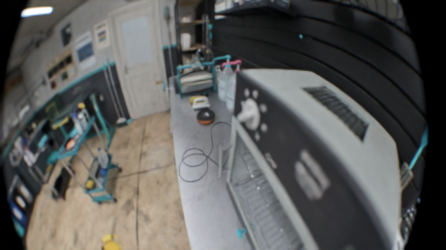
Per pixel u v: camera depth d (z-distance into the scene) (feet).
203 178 1.926
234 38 3.212
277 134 0.599
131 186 4.768
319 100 1.141
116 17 4.622
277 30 1.791
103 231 3.067
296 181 0.497
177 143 2.470
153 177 5.210
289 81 0.798
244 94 0.851
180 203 4.453
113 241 2.939
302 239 0.443
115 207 3.932
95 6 3.501
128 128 7.761
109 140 6.647
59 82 4.097
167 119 8.379
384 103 0.428
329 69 1.078
